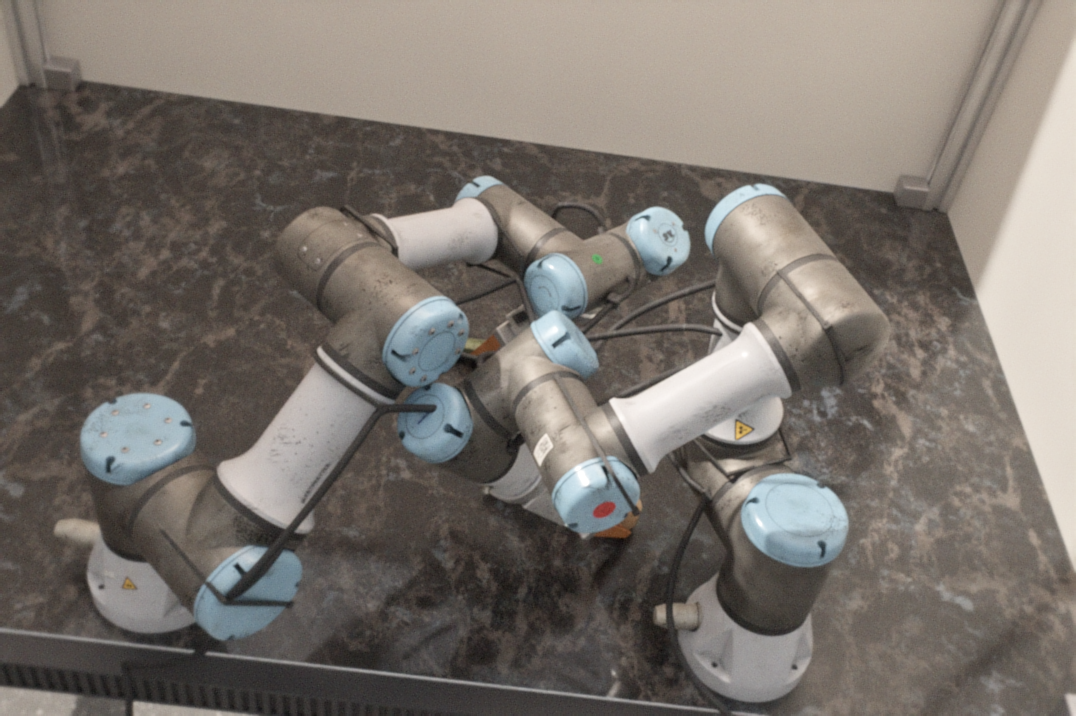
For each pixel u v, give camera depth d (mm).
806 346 817
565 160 1700
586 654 1075
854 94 1644
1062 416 1302
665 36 1598
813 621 1137
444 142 1693
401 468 1215
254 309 1369
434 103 1688
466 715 1018
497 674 1047
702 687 1012
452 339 892
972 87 1591
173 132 1621
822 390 1395
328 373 875
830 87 1639
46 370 1252
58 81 1651
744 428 1003
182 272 1401
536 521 1185
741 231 889
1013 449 1362
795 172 1738
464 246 1035
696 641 1062
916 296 1563
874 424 1362
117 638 1024
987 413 1404
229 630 889
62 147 1560
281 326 1353
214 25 1620
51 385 1237
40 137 1570
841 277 837
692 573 1162
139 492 913
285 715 1036
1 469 1145
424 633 1069
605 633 1095
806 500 976
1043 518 1284
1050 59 1449
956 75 1616
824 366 824
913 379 1433
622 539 1183
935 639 1141
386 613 1080
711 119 1683
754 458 1018
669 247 1069
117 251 1414
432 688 1031
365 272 890
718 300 934
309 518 910
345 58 1645
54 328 1301
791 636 1028
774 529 947
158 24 1623
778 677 1044
